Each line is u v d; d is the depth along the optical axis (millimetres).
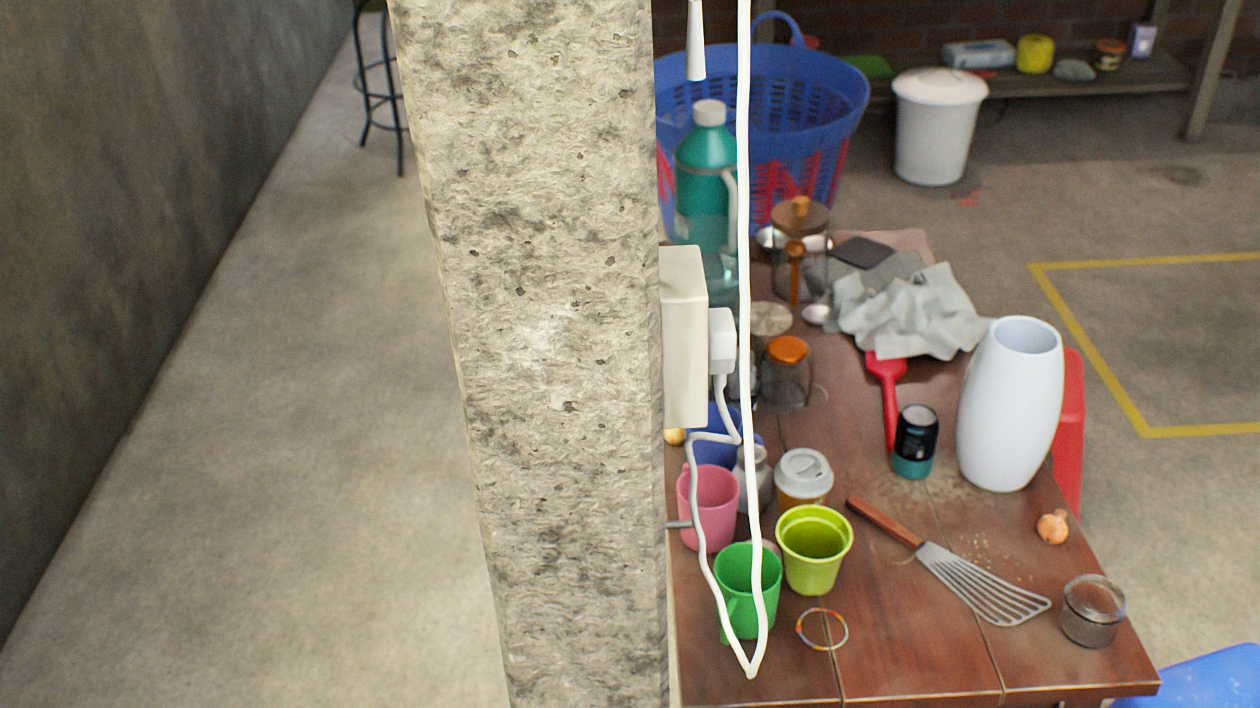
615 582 791
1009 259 3074
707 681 1195
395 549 2198
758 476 1375
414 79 550
